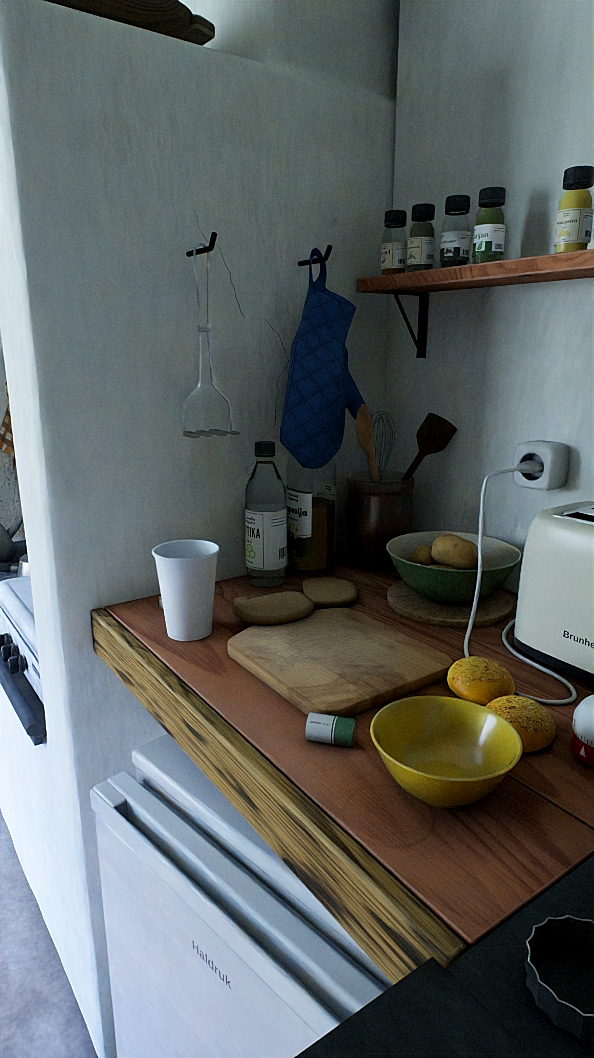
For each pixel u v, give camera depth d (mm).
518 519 1036
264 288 1047
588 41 838
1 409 2291
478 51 970
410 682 746
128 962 802
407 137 1104
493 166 978
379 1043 373
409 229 1131
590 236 814
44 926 1508
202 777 769
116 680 1044
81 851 1087
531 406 986
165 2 957
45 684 1111
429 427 1100
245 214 1002
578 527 750
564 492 962
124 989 829
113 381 943
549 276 862
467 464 1104
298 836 563
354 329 1164
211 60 925
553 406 956
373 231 1147
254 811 626
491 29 947
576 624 761
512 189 958
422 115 1072
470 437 1090
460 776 592
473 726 617
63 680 1005
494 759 587
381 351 1210
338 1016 548
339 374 1028
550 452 925
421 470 1194
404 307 1168
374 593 1055
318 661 792
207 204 965
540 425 978
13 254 861
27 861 1601
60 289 876
